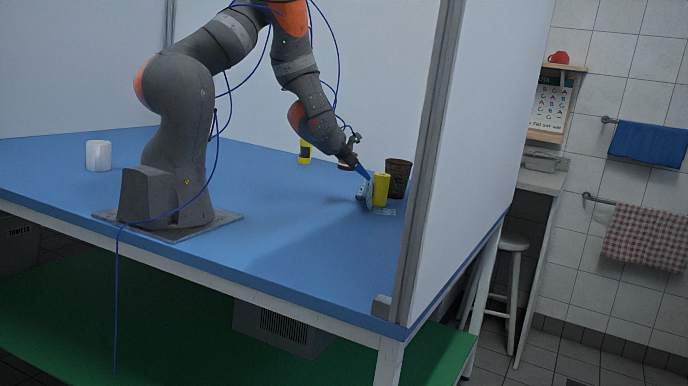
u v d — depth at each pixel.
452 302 2.906
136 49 2.671
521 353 2.604
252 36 1.487
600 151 2.649
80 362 1.790
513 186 2.118
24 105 2.218
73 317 2.053
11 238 2.684
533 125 2.753
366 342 1.117
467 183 1.259
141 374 1.769
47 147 2.120
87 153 1.860
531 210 2.848
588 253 2.759
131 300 2.235
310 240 1.471
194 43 1.427
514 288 2.601
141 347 1.917
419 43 2.252
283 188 1.964
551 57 2.564
